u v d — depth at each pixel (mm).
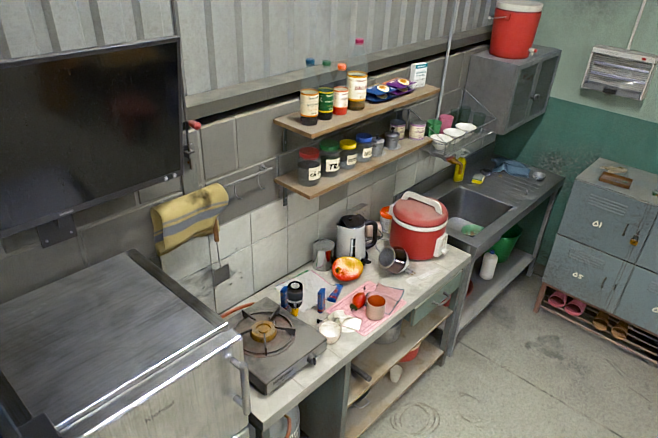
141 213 1655
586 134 3199
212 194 1745
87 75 1187
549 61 3020
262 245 2159
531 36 2756
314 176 1971
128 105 1307
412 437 2577
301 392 1804
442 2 2689
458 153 3243
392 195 2820
